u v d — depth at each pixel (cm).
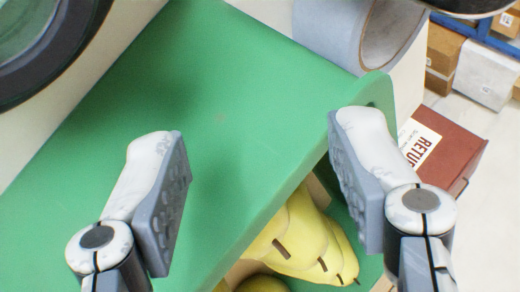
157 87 17.1
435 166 195.9
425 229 6.7
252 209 13.2
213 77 16.4
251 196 14.1
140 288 7.7
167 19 18.4
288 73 15.3
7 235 17.0
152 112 16.8
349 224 51.5
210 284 13.4
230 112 15.5
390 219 7.1
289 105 14.8
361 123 9.6
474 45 210.7
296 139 14.3
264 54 16.0
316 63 15.3
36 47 7.7
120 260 7.2
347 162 8.9
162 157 9.7
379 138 9.1
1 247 16.9
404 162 8.3
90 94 18.3
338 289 49.2
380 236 8.0
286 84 15.2
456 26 207.9
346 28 23.9
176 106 16.5
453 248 222.8
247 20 17.2
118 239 7.3
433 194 7.1
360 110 10.1
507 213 221.0
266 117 15.0
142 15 18.7
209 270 13.0
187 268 13.9
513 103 241.9
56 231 16.2
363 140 9.0
